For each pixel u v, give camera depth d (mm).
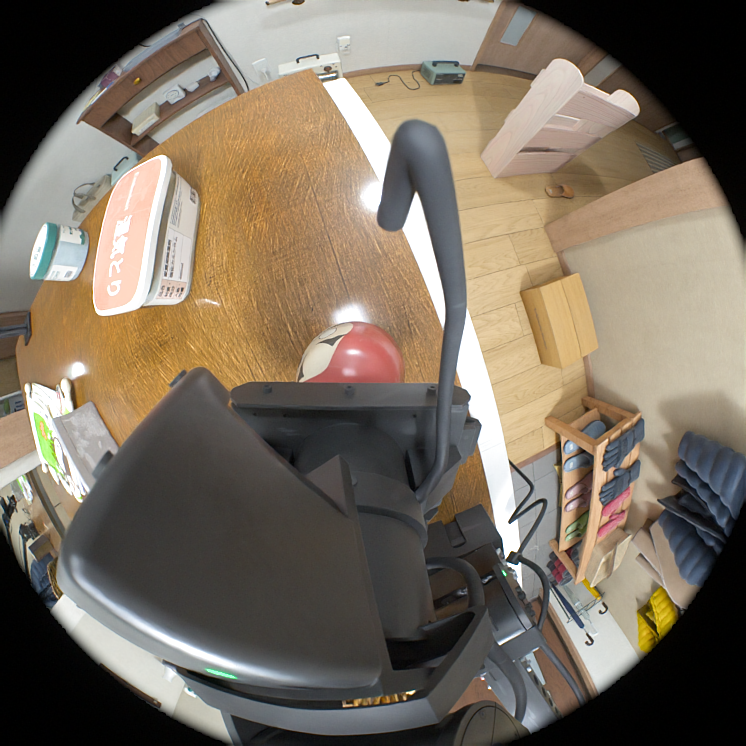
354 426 131
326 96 217
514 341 1120
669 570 294
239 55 479
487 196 1024
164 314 256
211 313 257
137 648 394
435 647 51
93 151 466
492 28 380
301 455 126
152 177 147
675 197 251
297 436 135
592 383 1095
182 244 214
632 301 681
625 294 709
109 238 154
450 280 52
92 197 696
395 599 60
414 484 121
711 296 262
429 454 138
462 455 164
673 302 461
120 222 152
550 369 1137
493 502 291
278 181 237
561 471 1191
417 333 260
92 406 266
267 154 231
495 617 124
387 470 112
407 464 139
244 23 260
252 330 260
